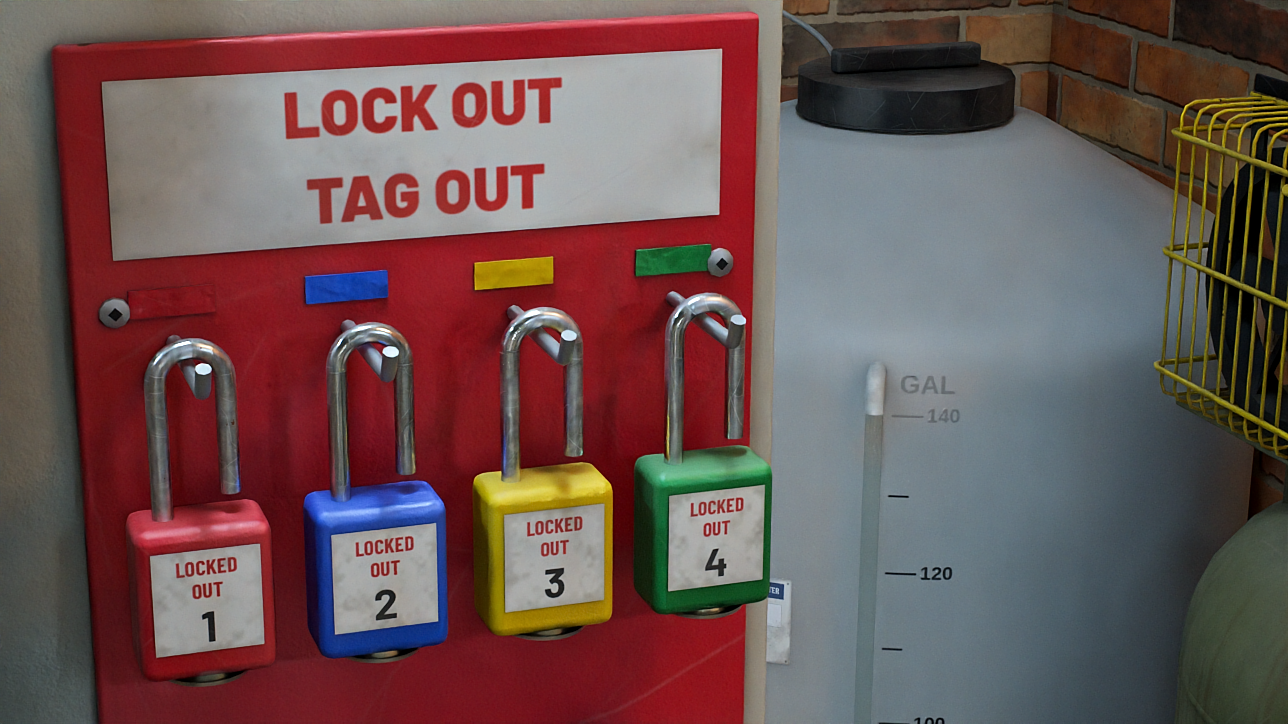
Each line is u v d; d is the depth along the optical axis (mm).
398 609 663
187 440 670
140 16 637
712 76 690
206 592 643
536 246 688
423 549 660
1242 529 1879
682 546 687
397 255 675
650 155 691
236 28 646
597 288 698
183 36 642
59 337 655
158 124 641
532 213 684
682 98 689
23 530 668
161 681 648
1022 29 3030
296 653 701
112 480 666
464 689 723
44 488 667
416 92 662
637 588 705
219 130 647
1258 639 1729
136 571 637
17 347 652
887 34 2969
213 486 677
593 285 697
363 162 663
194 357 632
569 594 680
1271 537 1813
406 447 659
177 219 650
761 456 740
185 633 644
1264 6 2589
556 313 663
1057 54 3035
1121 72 2889
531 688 730
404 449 659
